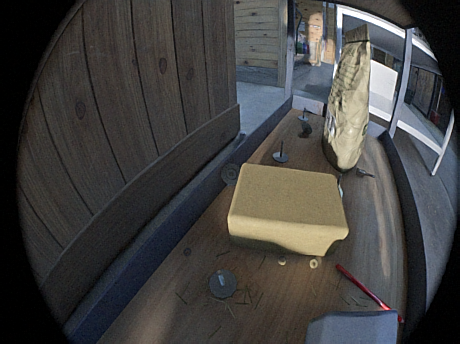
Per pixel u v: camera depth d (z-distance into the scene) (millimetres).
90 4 133
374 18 474
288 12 395
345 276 180
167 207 593
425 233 372
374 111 809
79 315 241
